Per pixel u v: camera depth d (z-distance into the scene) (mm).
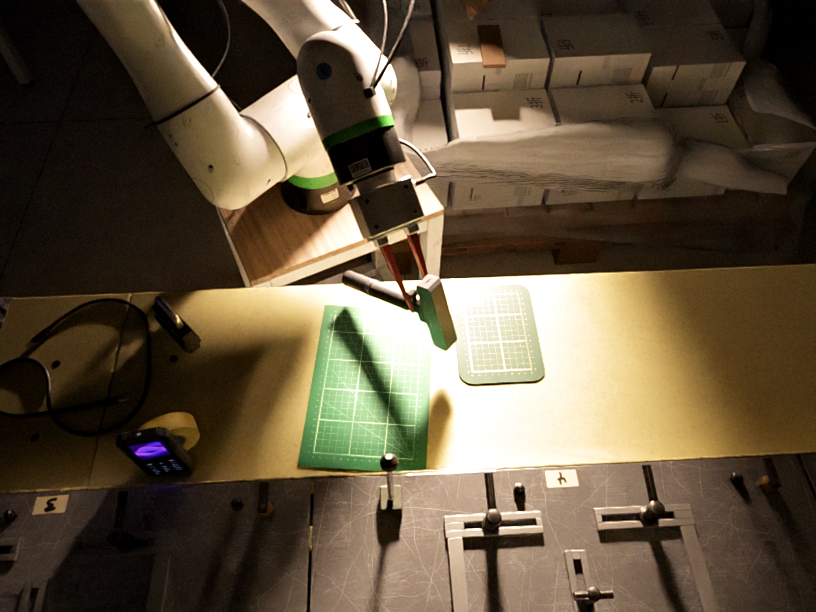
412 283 1042
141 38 912
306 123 1067
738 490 790
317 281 2004
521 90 1737
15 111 2466
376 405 918
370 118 811
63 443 890
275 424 905
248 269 1178
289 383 941
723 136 1762
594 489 791
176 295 1031
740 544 754
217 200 1037
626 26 1749
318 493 790
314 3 919
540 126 1655
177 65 941
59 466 872
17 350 975
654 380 942
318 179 1185
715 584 729
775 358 962
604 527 759
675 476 800
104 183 2247
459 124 1660
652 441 888
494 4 1812
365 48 836
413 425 901
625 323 998
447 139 1883
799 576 734
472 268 2030
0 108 2476
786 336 983
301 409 918
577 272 2020
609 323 998
